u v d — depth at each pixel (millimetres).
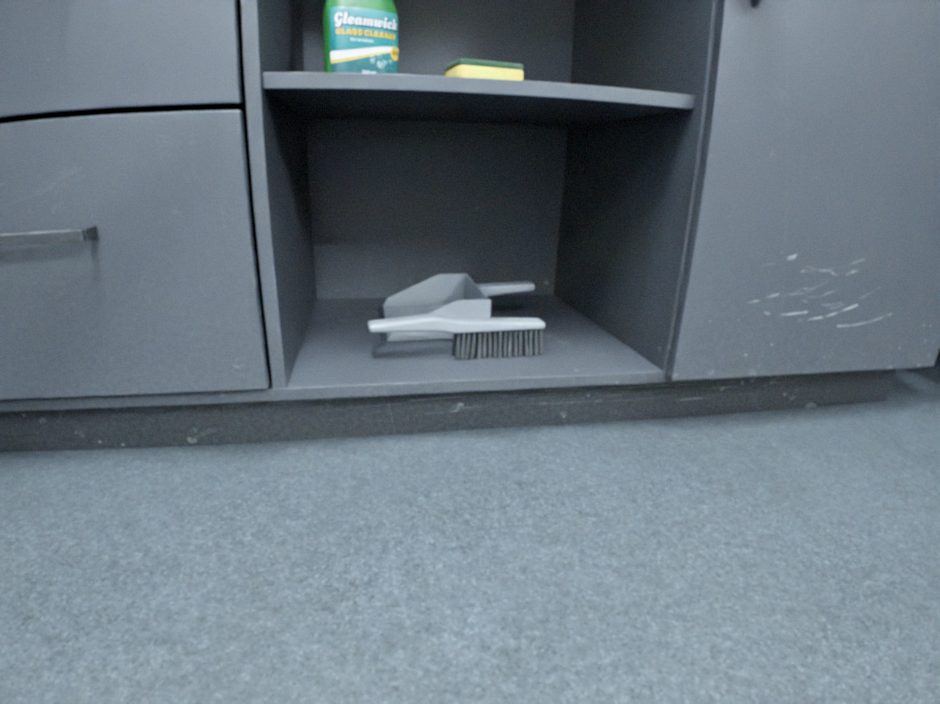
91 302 607
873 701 383
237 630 461
